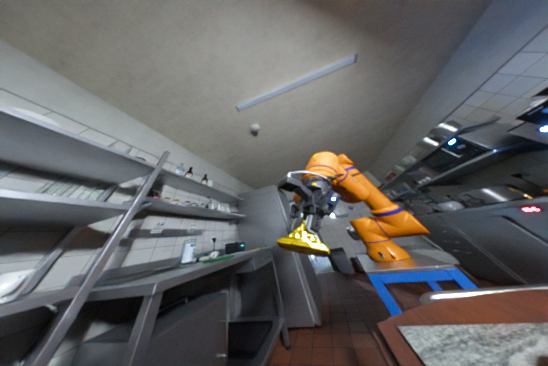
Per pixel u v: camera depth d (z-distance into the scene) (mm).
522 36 857
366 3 811
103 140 925
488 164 1232
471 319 177
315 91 1267
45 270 525
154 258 881
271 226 1711
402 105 1605
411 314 205
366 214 2828
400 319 199
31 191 593
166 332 464
